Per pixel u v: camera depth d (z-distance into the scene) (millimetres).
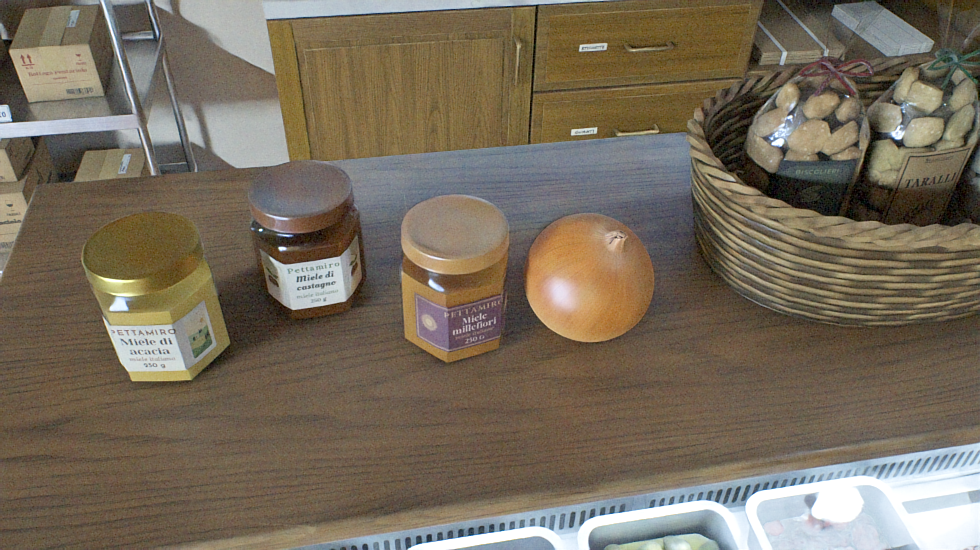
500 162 669
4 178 2250
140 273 435
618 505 942
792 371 507
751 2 2073
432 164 664
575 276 472
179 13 2414
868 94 637
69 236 585
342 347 512
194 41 2475
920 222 566
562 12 1996
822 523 935
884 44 2325
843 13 2470
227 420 468
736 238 517
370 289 552
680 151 688
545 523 938
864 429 474
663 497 949
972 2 2403
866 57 2314
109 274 434
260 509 425
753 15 2097
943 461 1016
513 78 2079
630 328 500
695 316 541
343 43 1943
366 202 624
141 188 630
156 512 423
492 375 498
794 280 511
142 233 461
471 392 488
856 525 923
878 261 484
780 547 911
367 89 2027
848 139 509
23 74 2044
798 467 464
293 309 516
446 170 659
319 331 522
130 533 413
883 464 993
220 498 430
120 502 426
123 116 2021
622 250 479
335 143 2107
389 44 1963
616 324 485
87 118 2007
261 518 422
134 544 409
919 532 900
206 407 474
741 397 490
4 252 2331
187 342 468
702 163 519
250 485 436
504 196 634
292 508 426
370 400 481
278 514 424
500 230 470
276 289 515
